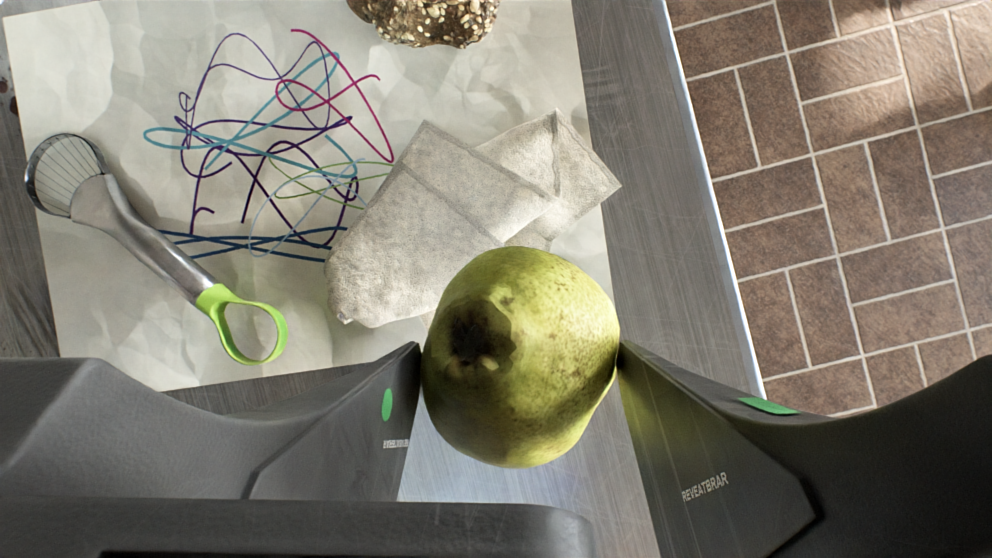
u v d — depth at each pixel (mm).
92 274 368
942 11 1214
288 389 366
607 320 141
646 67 348
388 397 117
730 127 1243
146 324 367
